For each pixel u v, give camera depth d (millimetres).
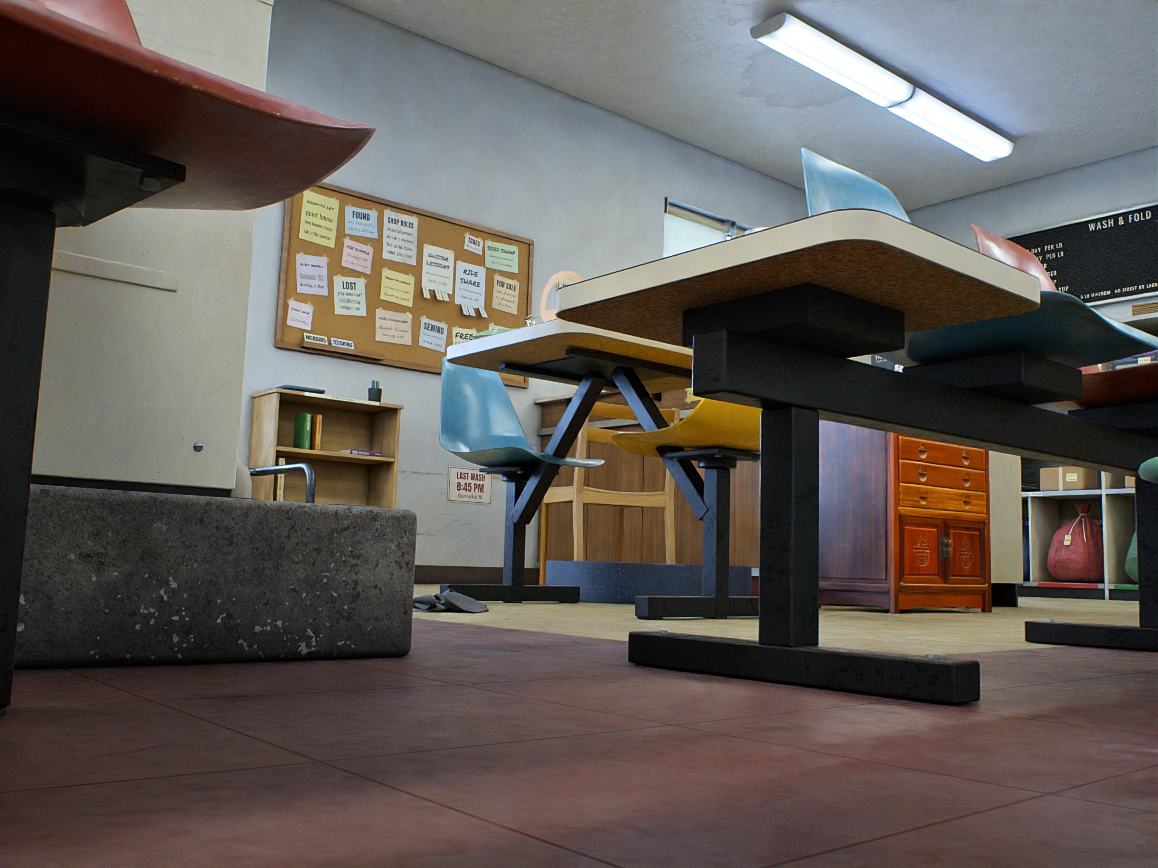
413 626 1974
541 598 3364
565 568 3657
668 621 2452
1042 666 1474
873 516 3418
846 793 589
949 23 5589
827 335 1143
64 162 777
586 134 6675
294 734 730
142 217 1217
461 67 6074
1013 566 4478
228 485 1259
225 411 1264
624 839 476
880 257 1000
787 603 1157
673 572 3509
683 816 524
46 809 492
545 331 2678
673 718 868
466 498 5855
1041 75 6130
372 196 5593
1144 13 5404
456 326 5892
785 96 6533
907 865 445
